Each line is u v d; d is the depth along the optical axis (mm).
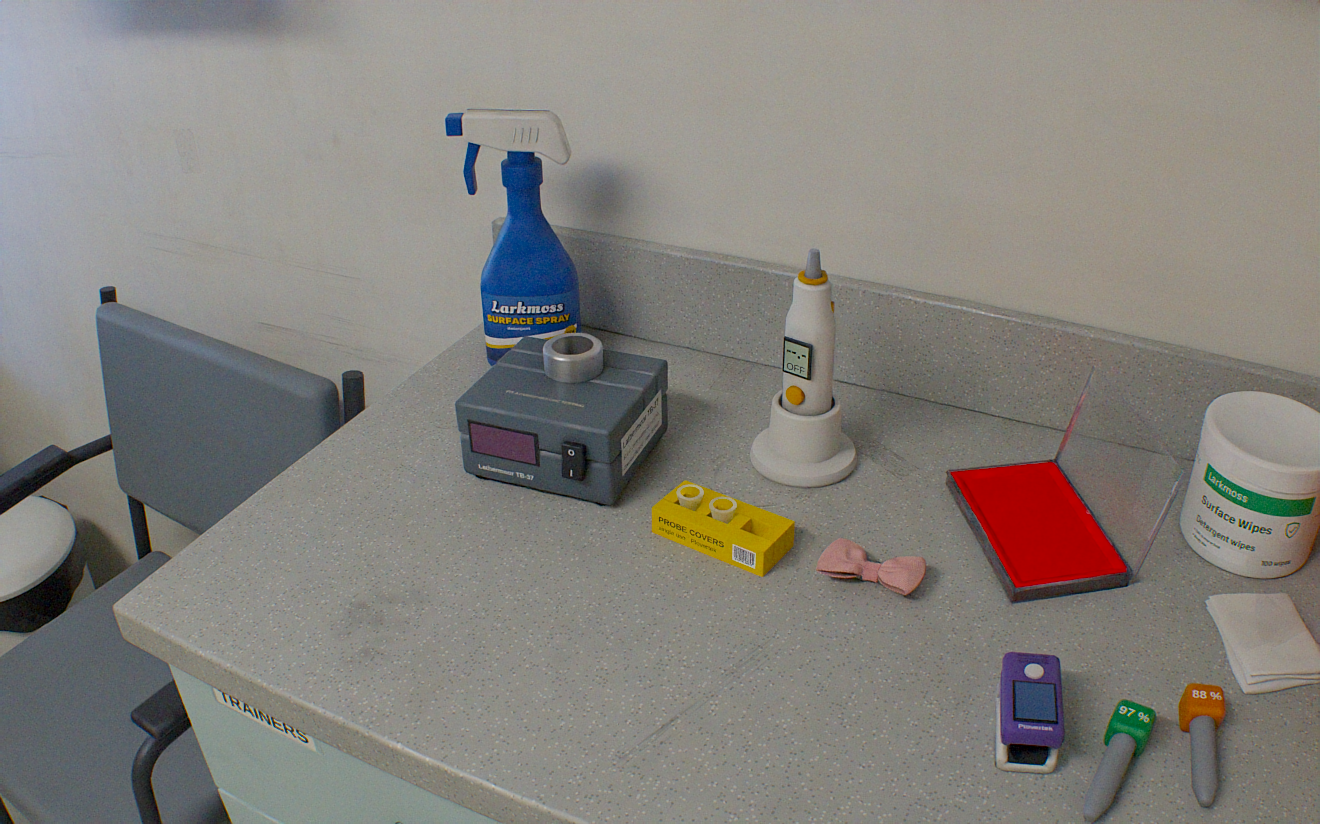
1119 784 554
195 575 740
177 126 1207
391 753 616
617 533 782
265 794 780
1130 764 579
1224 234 764
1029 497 789
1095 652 661
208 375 1183
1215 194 754
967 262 873
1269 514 682
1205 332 804
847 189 891
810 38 845
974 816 557
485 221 1069
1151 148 762
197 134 1197
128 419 1308
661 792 582
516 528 788
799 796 577
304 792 745
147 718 931
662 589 730
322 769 714
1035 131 799
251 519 798
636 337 1031
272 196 1185
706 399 936
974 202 847
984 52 789
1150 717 578
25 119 1343
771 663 667
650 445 852
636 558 758
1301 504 674
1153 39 725
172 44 1153
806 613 706
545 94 975
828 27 835
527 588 732
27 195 1414
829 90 859
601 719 630
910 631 687
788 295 940
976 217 852
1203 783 544
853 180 885
